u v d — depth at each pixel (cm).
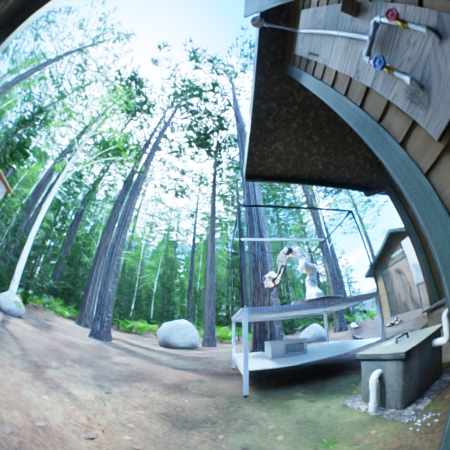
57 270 762.3
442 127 17.0
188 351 363.5
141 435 38.4
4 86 174.5
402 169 35.9
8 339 66.0
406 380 31.0
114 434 32.9
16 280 237.0
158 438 39.2
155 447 32.3
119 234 437.4
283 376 142.3
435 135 20.1
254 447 36.2
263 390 108.6
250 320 232.2
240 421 60.7
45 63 302.4
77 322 453.2
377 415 30.3
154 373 147.1
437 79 12.2
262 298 283.5
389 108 36.5
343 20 33.5
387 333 211.1
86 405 46.9
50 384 48.1
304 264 161.5
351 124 57.5
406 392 27.4
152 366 176.6
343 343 157.3
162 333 399.2
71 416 31.6
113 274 384.6
